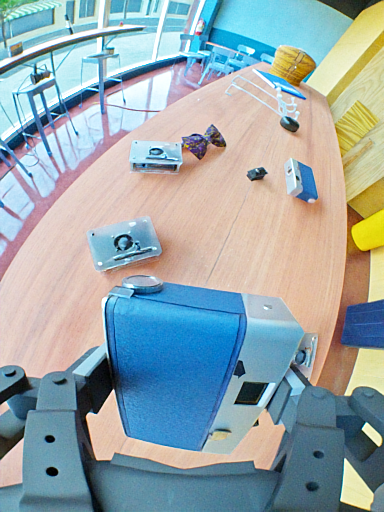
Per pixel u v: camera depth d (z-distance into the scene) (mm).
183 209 349
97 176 329
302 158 509
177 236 331
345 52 914
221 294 79
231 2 1219
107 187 327
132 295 67
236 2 1196
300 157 507
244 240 361
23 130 1172
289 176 400
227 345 59
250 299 76
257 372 60
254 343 57
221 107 500
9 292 234
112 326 63
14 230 1179
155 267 307
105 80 1771
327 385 1420
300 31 1482
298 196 396
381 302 1313
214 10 1441
